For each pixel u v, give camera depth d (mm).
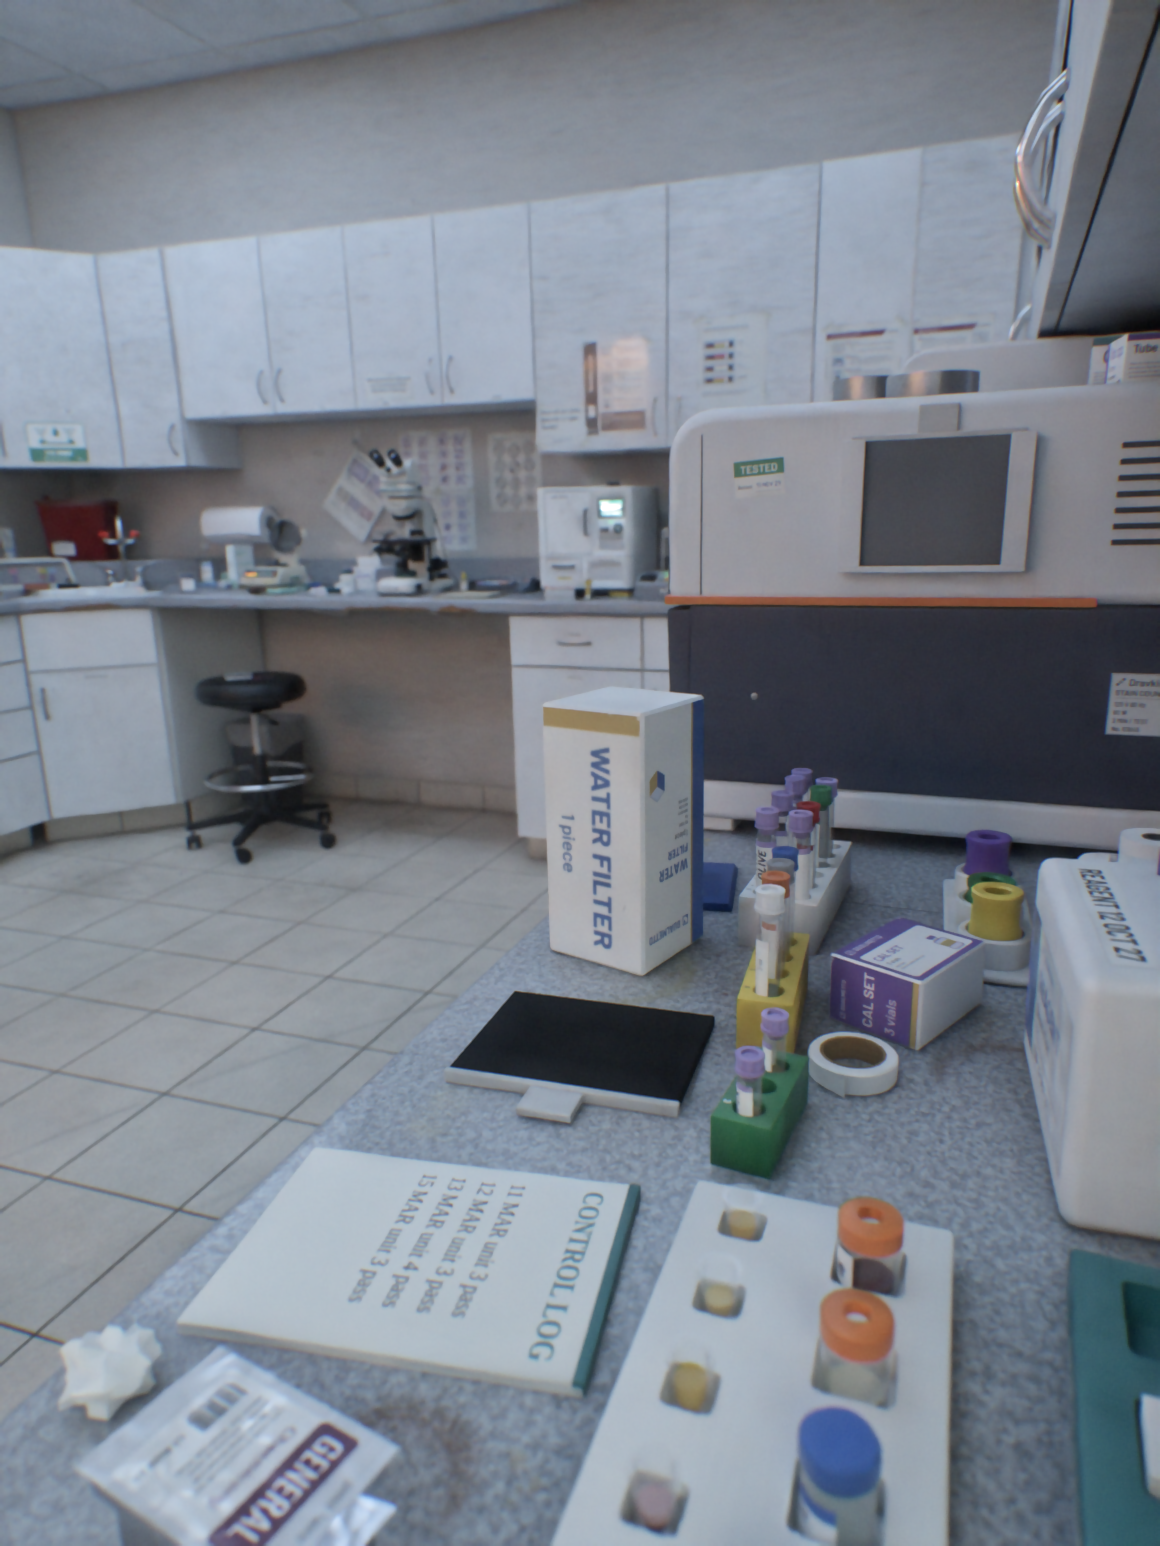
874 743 859
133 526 4579
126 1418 346
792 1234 396
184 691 4074
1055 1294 389
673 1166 465
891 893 781
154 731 3988
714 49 3338
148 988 2762
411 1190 446
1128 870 505
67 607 3763
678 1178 457
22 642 3764
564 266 3341
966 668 820
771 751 891
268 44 3684
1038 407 760
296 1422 304
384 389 3658
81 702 3864
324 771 4544
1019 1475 319
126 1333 358
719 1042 571
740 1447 309
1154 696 779
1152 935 431
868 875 820
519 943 707
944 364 1121
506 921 3147
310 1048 2431
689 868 677
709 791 919
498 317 3455
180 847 3921
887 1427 315
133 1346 354
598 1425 337
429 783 4362
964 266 2957
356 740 4447
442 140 3704
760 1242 392
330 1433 300
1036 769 820
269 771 4230
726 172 3410
